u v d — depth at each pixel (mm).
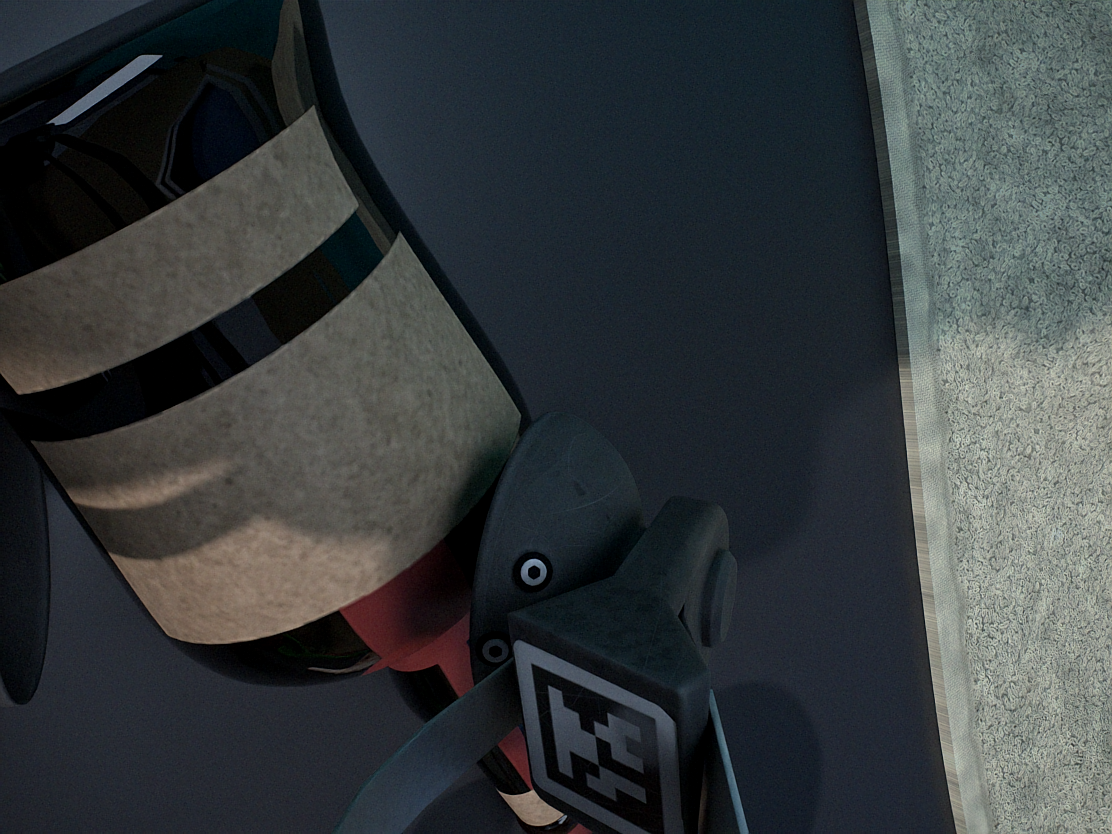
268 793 171
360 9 175
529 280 194
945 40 248
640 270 208
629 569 96
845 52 236
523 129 193
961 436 256
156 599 119
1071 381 266
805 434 233
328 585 114
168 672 162
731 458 222
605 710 83
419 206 182
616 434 206
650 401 210
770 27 224
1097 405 271
